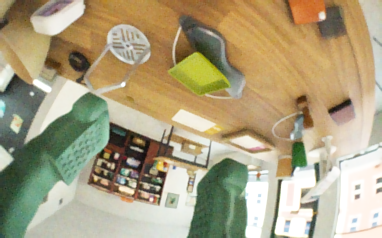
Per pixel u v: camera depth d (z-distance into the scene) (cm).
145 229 282.4
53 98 117.1
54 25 10.1
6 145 157.9
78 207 231.0
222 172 5.8
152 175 410.3
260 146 50.9
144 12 16.2
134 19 17.4
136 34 20.0
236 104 32.2
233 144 52.7
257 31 15.9
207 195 5.7
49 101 113.1
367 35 6.4
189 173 296.5
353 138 30.5
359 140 30.2
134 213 339.3
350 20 7.1
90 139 5.4
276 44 16.6
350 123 24.7
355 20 6.5
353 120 23.2
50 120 120.2
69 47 23.0
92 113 5.2
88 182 283.0
